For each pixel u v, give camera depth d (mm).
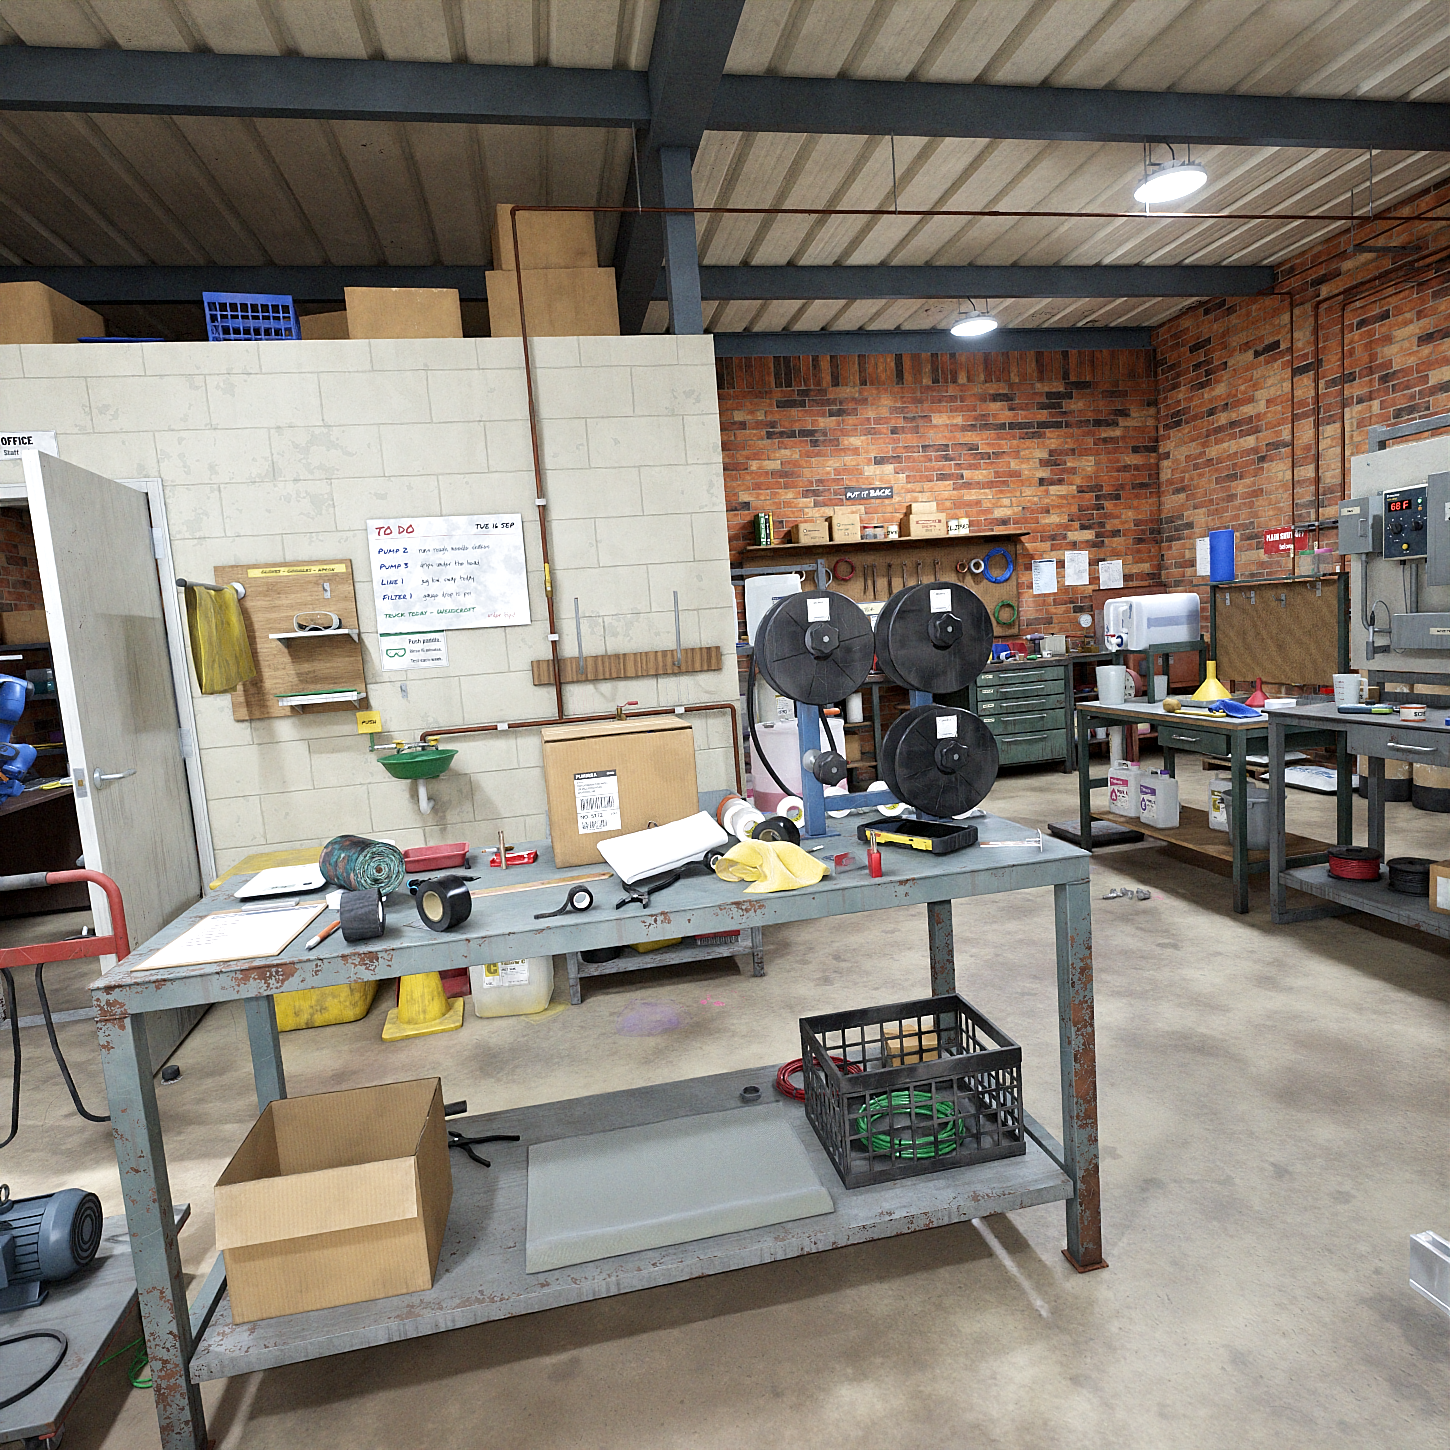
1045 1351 1658
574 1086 2764
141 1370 1774
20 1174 2507
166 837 3334
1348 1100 2381
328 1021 3351
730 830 2124
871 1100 2114
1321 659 3912
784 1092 2252
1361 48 3855
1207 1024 2854
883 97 3824
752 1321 1782
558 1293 1644
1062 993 1819
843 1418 1551
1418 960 3208
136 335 6090
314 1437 1593
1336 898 3359
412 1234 1647
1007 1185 1838
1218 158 4736
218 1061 3124
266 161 4138
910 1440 1501
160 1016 3124
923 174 4668
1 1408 1536
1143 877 4378
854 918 4101
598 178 4457
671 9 3052
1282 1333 1658
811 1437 1520
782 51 3618
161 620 3496
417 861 2002
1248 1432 1470
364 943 1548
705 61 3189
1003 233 5567
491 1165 2045
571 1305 1861
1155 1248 1897
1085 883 1772
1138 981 3209
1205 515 7284
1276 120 4186
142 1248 1491
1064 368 7516
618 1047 3002
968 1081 2179
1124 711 4428
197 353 3467
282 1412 1650
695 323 3821
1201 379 7187
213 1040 3301
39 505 2686
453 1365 1729
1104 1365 1618
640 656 3880
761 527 6950
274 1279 1614
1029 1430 1502
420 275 5329
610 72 3604
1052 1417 1523
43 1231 1788
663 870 1801
